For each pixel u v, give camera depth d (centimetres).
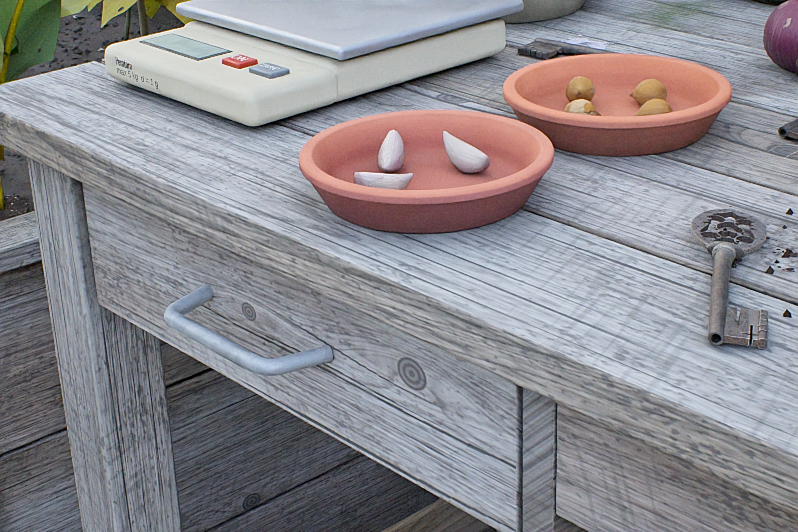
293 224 77.3
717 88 88.1
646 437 60.4
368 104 95.9
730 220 75.5
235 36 100.9
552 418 70.4
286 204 80.0
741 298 67.0
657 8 116.6
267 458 146.7
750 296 67.2
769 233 73.8
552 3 112.6
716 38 108.3
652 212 76.9
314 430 150.2
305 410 86.8
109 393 107.1
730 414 57.4
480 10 100.1
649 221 75.8
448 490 78.3
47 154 94.3
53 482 129.5
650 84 90.1
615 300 67.3
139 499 111.9
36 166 102.5
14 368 123.3
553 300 67.6
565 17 114.9
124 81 100.8
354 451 155.2
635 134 83.3
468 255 72.7
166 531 114.8
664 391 59.3
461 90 98.1
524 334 64.6
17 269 120.7
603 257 71.9
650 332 64.2
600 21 113.4
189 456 139.6
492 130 83.5
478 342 66.8
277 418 146.1
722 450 57.4
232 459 143.5
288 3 103.8
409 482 162.8
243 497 146.0
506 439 73.2
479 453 75.3
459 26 98.9
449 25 98.2
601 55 94.7
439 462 78.2
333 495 154.9
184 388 136.7
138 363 108.1
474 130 84.2
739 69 100.3
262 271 85.7
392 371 78.9
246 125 92.9
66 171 93.0
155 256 95.0
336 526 156.7
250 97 89.8
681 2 118.2
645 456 66.3
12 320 121.8
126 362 107.3
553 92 93.4
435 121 84.9
